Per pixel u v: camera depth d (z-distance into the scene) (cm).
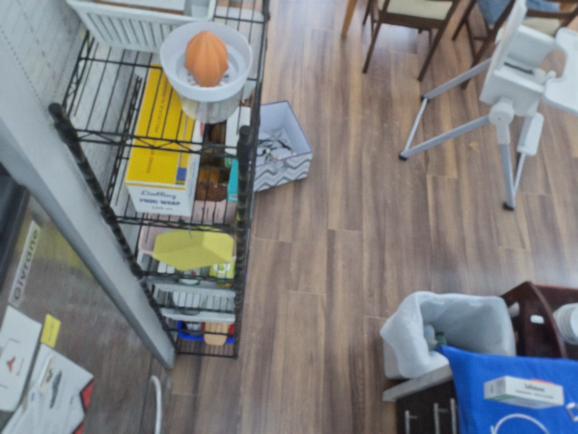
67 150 78.2
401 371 185.0
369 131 291.5
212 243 100.8
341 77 307.8
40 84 66.7
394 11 274.3
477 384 139.6
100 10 67.9
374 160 282.6
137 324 147.7
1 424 58.4
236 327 168.6
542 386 128.9
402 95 306.9
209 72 65.1
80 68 80.1
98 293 92.3
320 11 331.9
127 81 107.2
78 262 80.1
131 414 130.5
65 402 79.3
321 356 229.8
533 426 136.4
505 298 198.5
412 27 306.1
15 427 60.8
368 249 257.1
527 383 128.8
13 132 61.0
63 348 76.2
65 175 78.7
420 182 279.4
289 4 331.5
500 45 225.4
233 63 70.2
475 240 266.7
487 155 293.5
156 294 167.2
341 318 238.9
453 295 188.7
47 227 66.7
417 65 319.8
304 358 228.5
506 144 239.9
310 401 220.4
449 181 282.0
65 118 68.4
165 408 193.6
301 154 248.8
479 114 307.1
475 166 288.8
